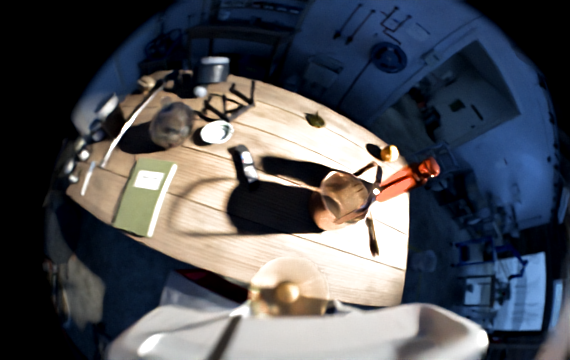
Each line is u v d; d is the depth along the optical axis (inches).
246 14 18.90
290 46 39.24
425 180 16.23
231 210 14.96
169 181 12.26
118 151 8.49
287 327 3.17
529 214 74.05
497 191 80.71
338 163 21.59
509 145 43.51
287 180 18.04
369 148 25.11
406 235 24.82
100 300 17.98
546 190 39.85
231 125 16.06
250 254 15.09
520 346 51.66
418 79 43.22
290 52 43.68
